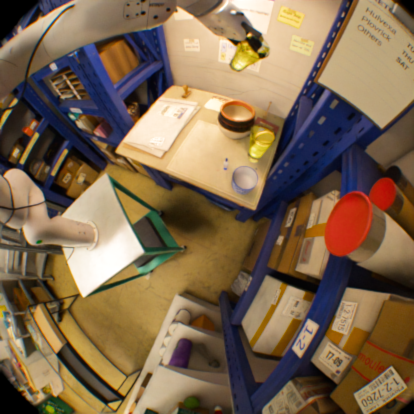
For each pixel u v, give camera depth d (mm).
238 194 551
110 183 555
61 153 844
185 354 509
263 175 574
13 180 138
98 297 1134
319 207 479
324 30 220
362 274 206
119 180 1455
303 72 449
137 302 1167
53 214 943
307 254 441
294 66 443
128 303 1155
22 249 574
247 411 135
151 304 1173
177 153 584
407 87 58
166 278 1247
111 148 1028
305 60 391
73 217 507
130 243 500
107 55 362
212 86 732
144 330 1092
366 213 143
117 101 452
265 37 365
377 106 128
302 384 122
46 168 750
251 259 1079
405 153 402
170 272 1262
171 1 65
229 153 592
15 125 378
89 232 458
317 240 417
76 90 467
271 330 412
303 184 585
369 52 66
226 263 1304
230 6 113
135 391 695
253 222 1403
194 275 1267
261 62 493
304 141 324
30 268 845
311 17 195
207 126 623
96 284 448
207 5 106
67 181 1057
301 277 484
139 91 914
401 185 207
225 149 596
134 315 1127
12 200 124
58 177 938
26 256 704
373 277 199
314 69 350
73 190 1164
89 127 703
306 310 428
